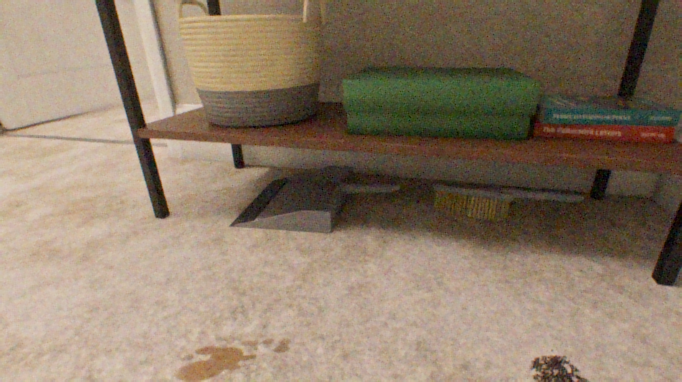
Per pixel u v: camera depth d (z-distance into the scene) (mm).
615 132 540
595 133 548
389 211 763
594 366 402
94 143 1295
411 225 706
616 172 798
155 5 944
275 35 587
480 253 614
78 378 399
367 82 557
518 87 518
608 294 512
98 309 502
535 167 841
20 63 1504
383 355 424
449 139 563
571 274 556
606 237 652
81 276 572
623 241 638
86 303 513
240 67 595
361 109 576
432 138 570
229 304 509
